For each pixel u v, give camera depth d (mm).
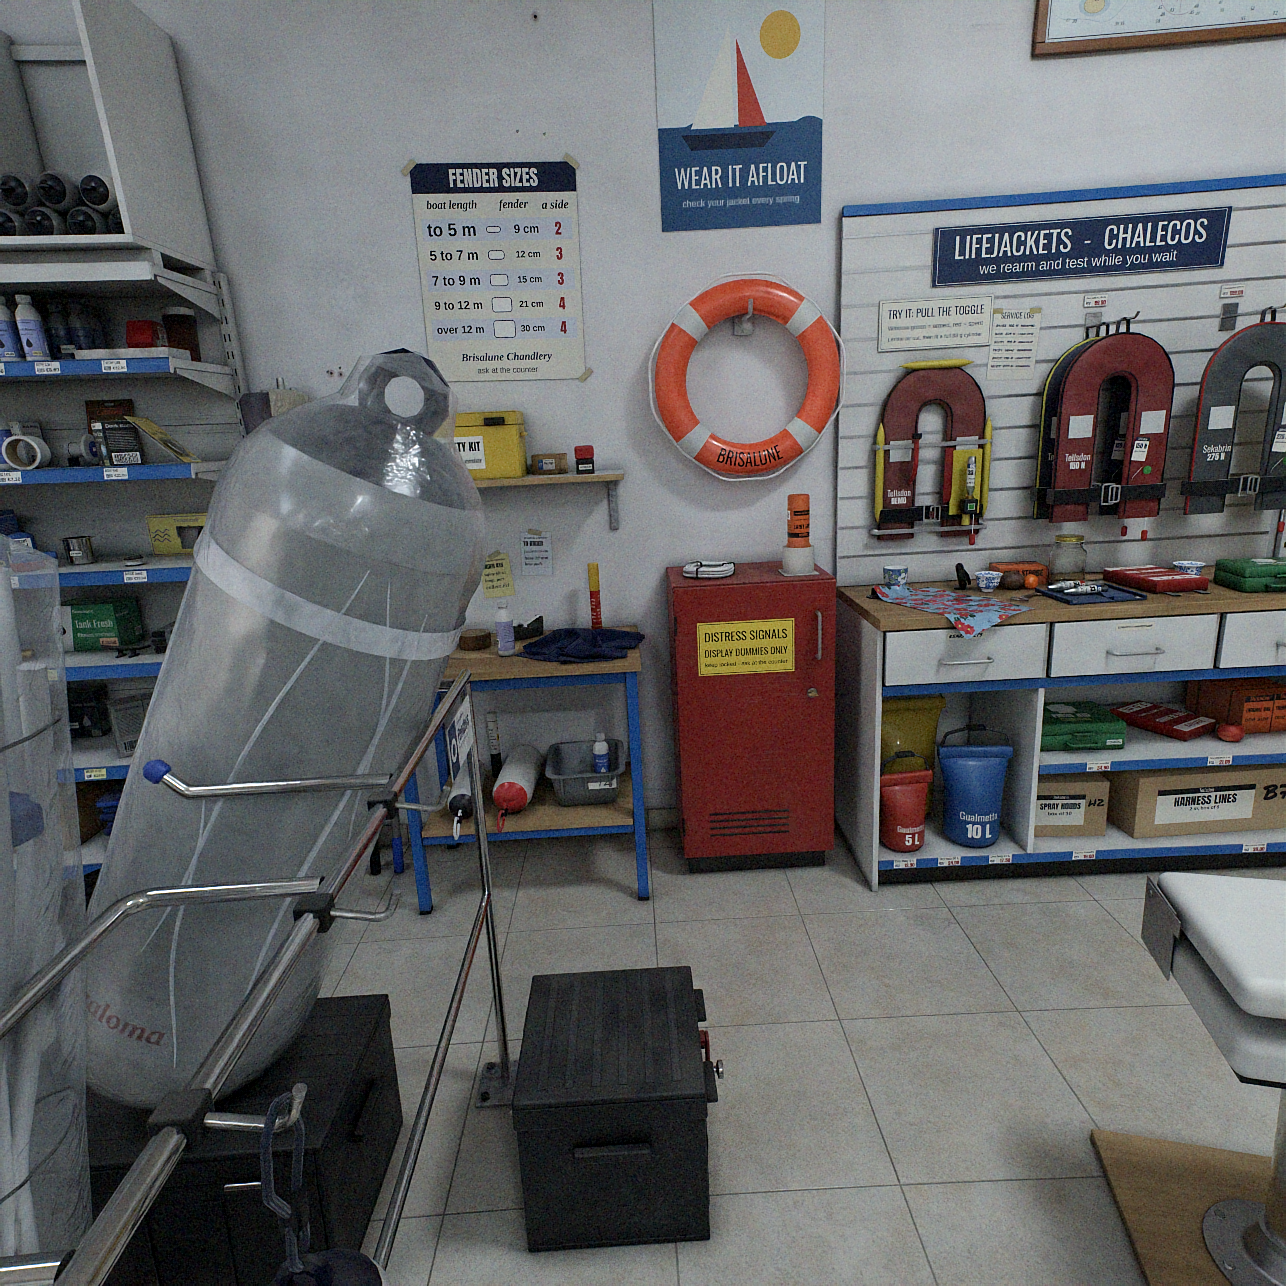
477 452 2478
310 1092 1511
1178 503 2791
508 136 2480
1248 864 2662
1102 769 2515
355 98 2446
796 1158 1703
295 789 1178
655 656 2910
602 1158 1466
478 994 2233
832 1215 1585
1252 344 2491
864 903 2551
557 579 2828
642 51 2434
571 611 2859
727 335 2639
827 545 2824
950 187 2549
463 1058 2013
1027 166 2541
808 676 2544
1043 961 2259
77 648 2644
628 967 2307
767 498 2776
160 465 2302
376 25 2402
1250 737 2641
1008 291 2602
